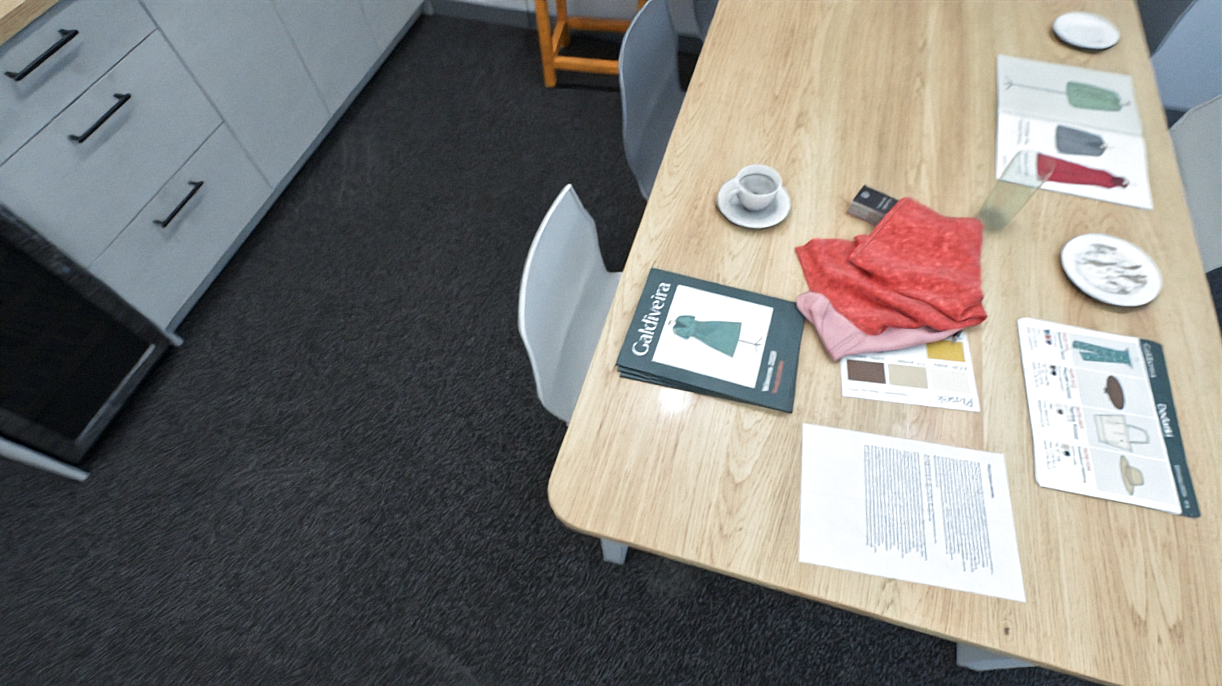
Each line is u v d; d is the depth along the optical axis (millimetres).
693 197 1186
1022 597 803
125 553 1579
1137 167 1198
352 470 1683
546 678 1413
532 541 1574
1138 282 1049
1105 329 1013
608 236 2102
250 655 1450
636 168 1521
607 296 1385
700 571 1528
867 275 1073
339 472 1681
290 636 1470
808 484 887
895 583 815
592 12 2606
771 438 925
